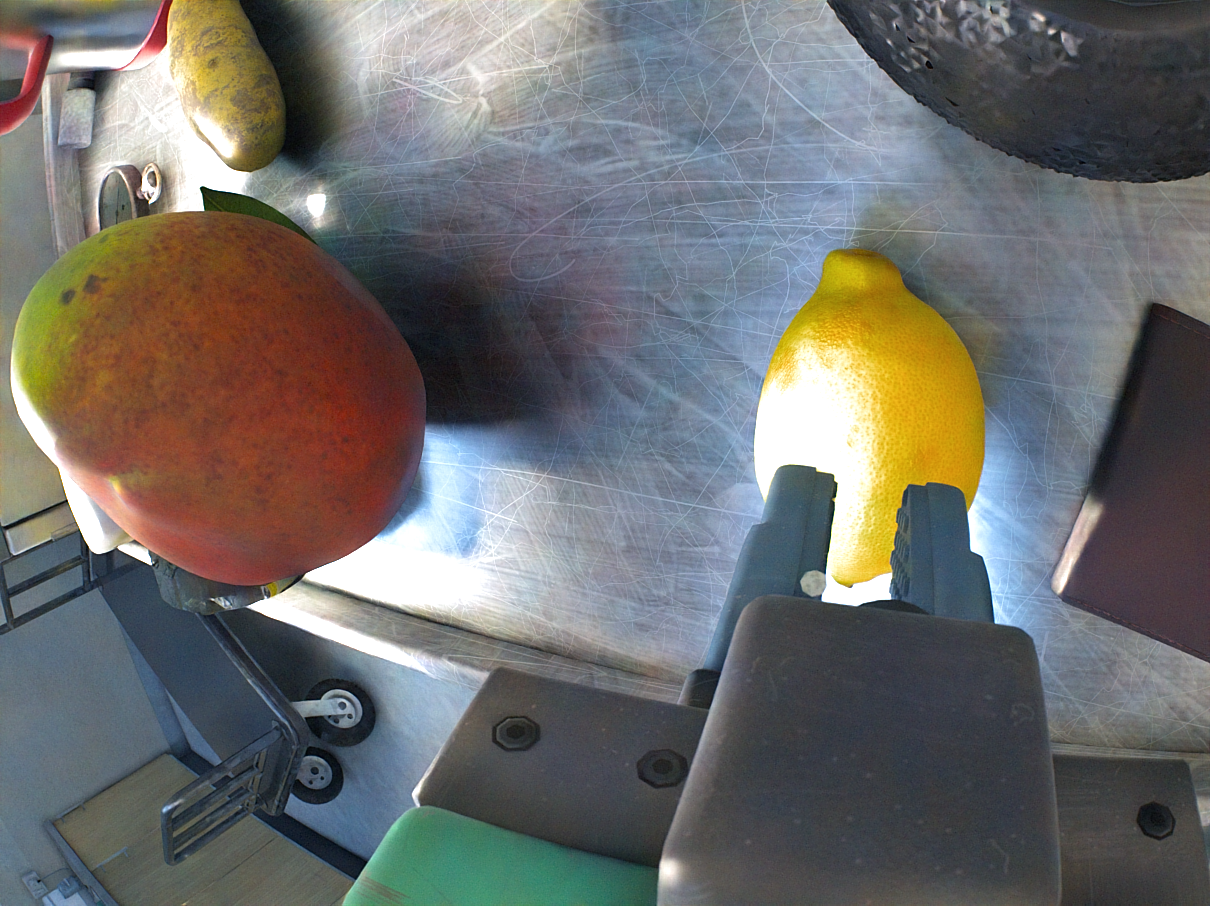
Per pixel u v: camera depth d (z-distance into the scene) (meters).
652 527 0.233
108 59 0.278
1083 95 0.085
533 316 0.232
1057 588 0.163
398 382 0.209
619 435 0.229
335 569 0.329
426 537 0.288
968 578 0.099
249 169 0.256
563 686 0.076
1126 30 0.073
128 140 0.334
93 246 0.157
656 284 0.208
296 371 0.176
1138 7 0.070
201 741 2.962
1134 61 0.076
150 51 0.291
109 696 2.745
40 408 0.142
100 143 0.353
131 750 2.816
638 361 0.218
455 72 0.219
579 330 0.225
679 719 0.071
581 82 0.199
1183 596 0.143
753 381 0.202
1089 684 0.173
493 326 0.241
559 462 0.244
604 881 0.055
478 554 0.276
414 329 0.259
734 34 0.174
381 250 0.257
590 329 0.223
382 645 0.291
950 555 0.104
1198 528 0.138
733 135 0.183
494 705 0.074
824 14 0.160
